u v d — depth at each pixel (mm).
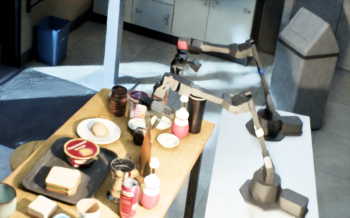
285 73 4923
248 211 2540
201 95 2431
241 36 5901
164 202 2345
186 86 2389
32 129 4507
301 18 4877
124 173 2253
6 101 4792
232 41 5949
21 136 4409
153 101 2372
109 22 5058
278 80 5012
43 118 4659
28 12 5208
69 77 5293
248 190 2650
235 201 2586
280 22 6222
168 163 2574
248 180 2715
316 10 6184
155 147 2664
